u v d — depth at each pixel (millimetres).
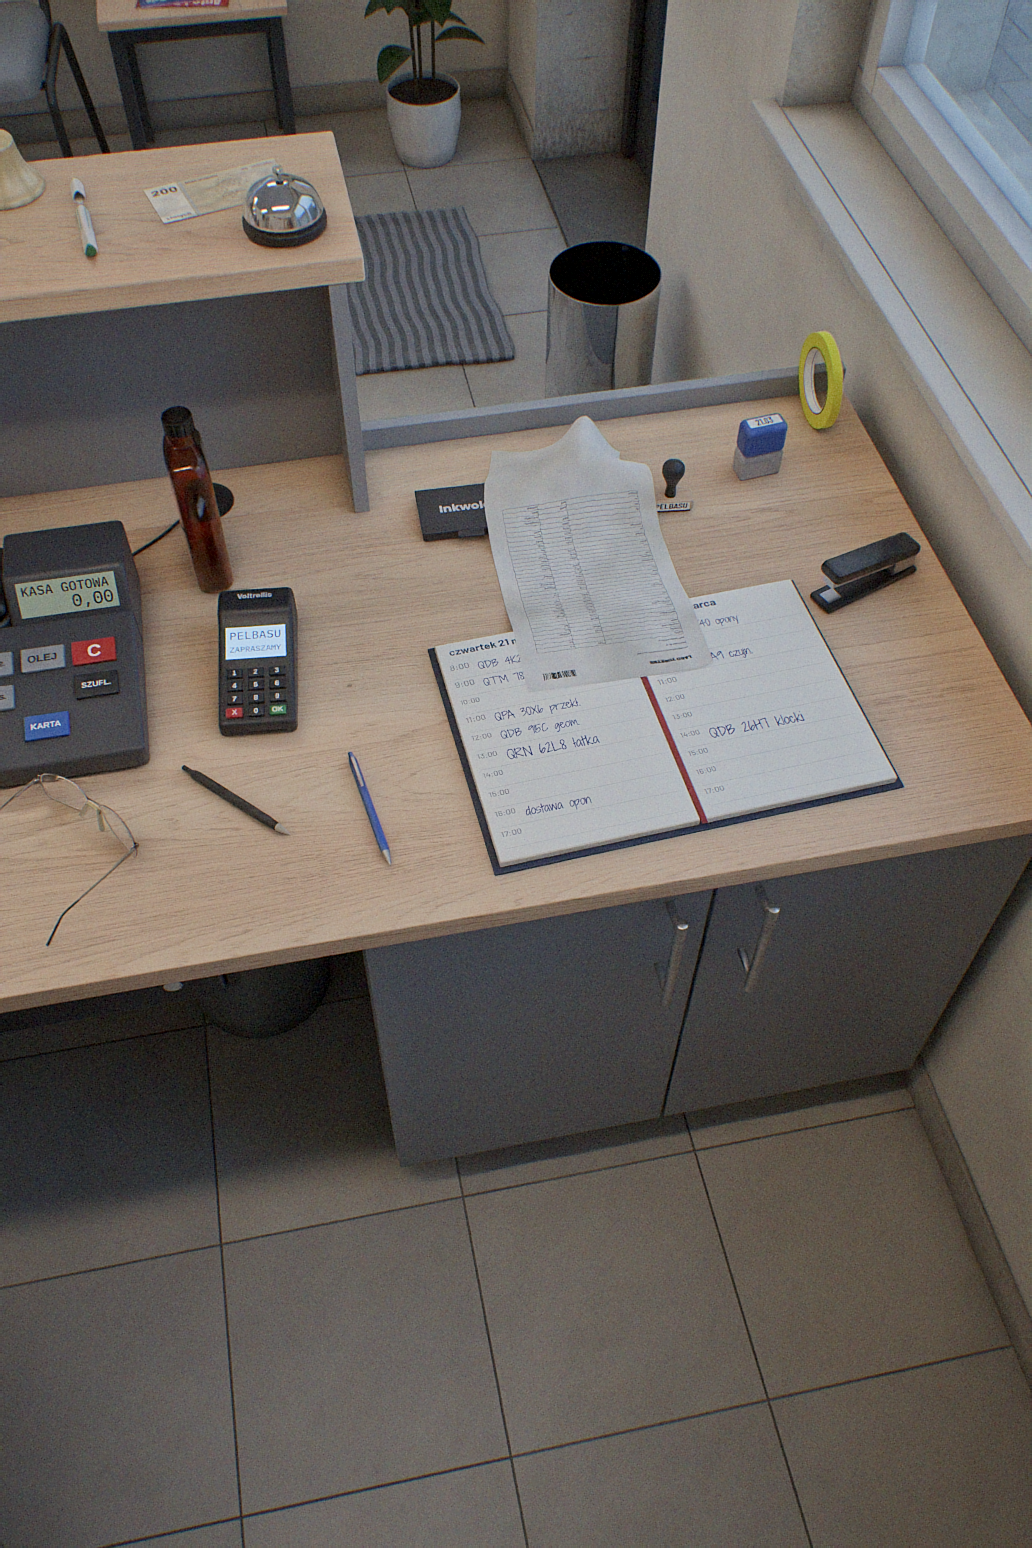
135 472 1615
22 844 1306
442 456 1650
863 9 1770
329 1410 1693
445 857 1297
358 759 1369
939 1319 1760
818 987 1590
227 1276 1793
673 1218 1839
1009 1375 1719
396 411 2878
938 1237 1824
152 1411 1693
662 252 2510
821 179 1744
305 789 1346
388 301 3106
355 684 1429
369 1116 1927
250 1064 1975
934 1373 1720
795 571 1531
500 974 1407
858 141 1801
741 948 1465
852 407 1708
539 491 1563
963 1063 1766
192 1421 1686
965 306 1577
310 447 1638
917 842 1316
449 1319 1760
